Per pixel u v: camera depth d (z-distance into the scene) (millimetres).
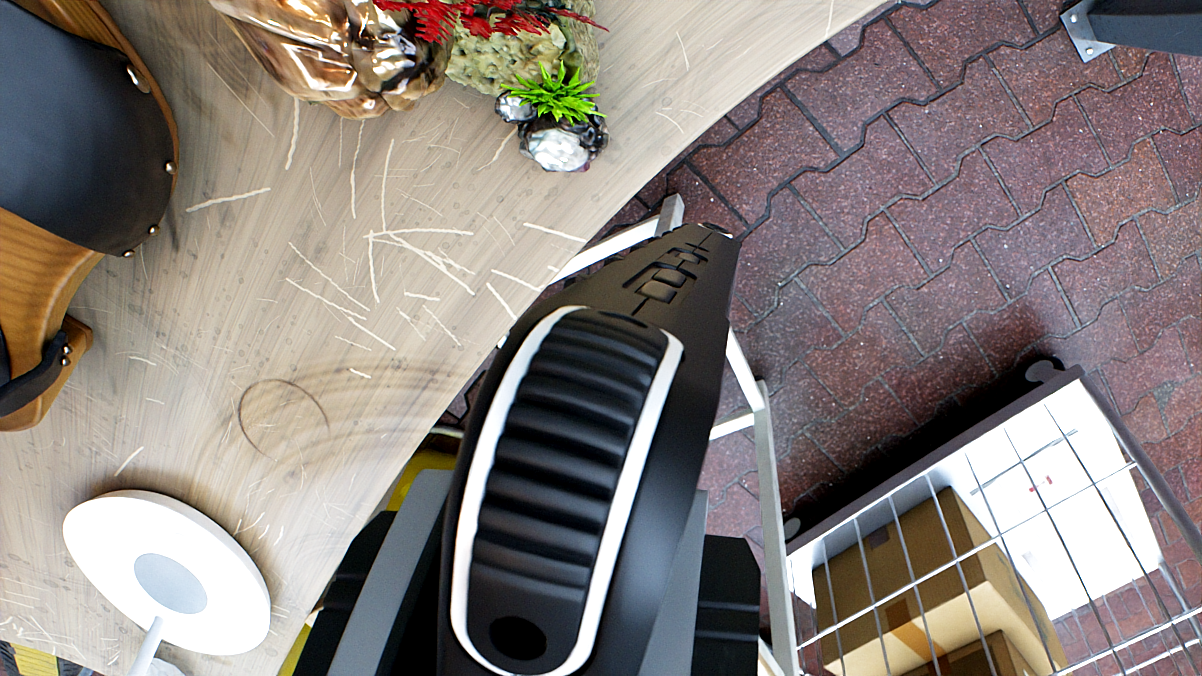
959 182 908
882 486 1305
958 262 1034
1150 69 701
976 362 1215
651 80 199
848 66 735
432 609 62
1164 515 1624
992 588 1142
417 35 101
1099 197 921
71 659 425
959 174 896
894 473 1445
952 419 1330
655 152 228
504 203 235
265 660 476
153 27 157
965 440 1203
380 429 322
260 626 417
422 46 119
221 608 393
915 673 1330
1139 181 886
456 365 300
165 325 228
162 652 443
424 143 200
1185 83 712
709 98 210
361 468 341
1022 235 991
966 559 1171
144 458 287
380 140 192
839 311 1105
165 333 231
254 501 341
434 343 286
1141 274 1048
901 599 1238
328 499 355
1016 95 770
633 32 179
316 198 205
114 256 200
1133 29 573
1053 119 802
